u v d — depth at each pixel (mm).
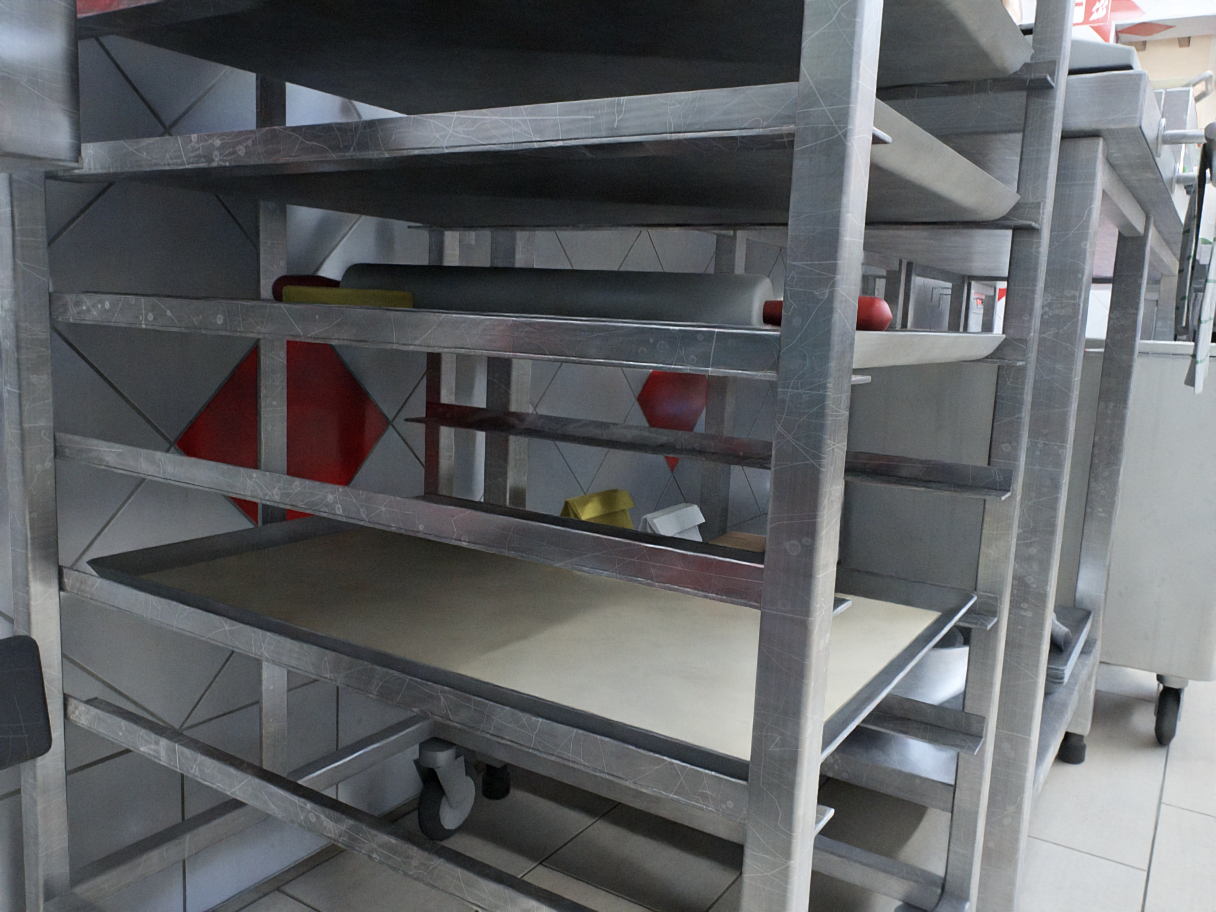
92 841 905
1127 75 790
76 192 823
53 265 814
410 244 1159
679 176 586
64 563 852
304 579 804
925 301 3099
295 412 1045
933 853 1205
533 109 486
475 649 660
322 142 566
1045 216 762
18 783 840
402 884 1089
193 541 856
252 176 686
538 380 1406
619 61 740
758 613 770
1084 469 1523
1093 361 1498
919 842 1229
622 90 837
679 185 626
